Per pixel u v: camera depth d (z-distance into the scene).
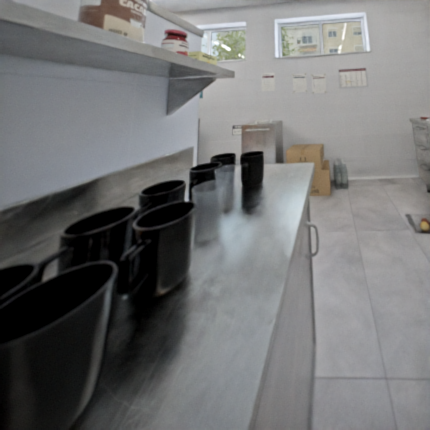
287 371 0.404
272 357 0.229
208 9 3.347
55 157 0.484
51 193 0.455
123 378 0.202
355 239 1.564
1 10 0.271
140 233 0.291
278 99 3.014
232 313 0.260
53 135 0.483
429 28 3.058
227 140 2.957
